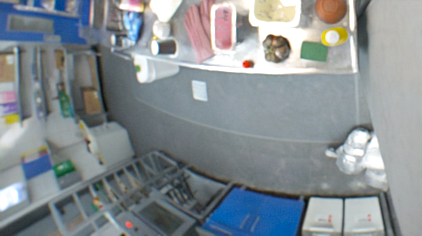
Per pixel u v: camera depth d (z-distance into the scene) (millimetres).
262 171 1344
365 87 913
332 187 1326
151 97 1424
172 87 1460
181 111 1420
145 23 679
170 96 1442
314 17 684
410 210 148
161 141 1327
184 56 658
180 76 1483
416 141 170
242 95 1471
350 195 1307
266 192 1295
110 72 1434
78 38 1026
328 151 1278
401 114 238
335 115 1451
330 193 1312
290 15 685
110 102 1337
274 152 1387
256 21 582
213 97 1460
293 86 1490
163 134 1350
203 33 650
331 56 663
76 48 966
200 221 566
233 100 1461
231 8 589
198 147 1357
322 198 1299
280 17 684
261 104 1461
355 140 1255
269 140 1407
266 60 613
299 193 1306
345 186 1329
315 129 1430
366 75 834
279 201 1130
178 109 1422
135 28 635
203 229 460
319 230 805
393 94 291
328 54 664
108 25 711
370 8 597
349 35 674
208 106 1443
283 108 1458
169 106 1421
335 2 635
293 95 1477
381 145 402
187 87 1467
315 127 1433
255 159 1367
